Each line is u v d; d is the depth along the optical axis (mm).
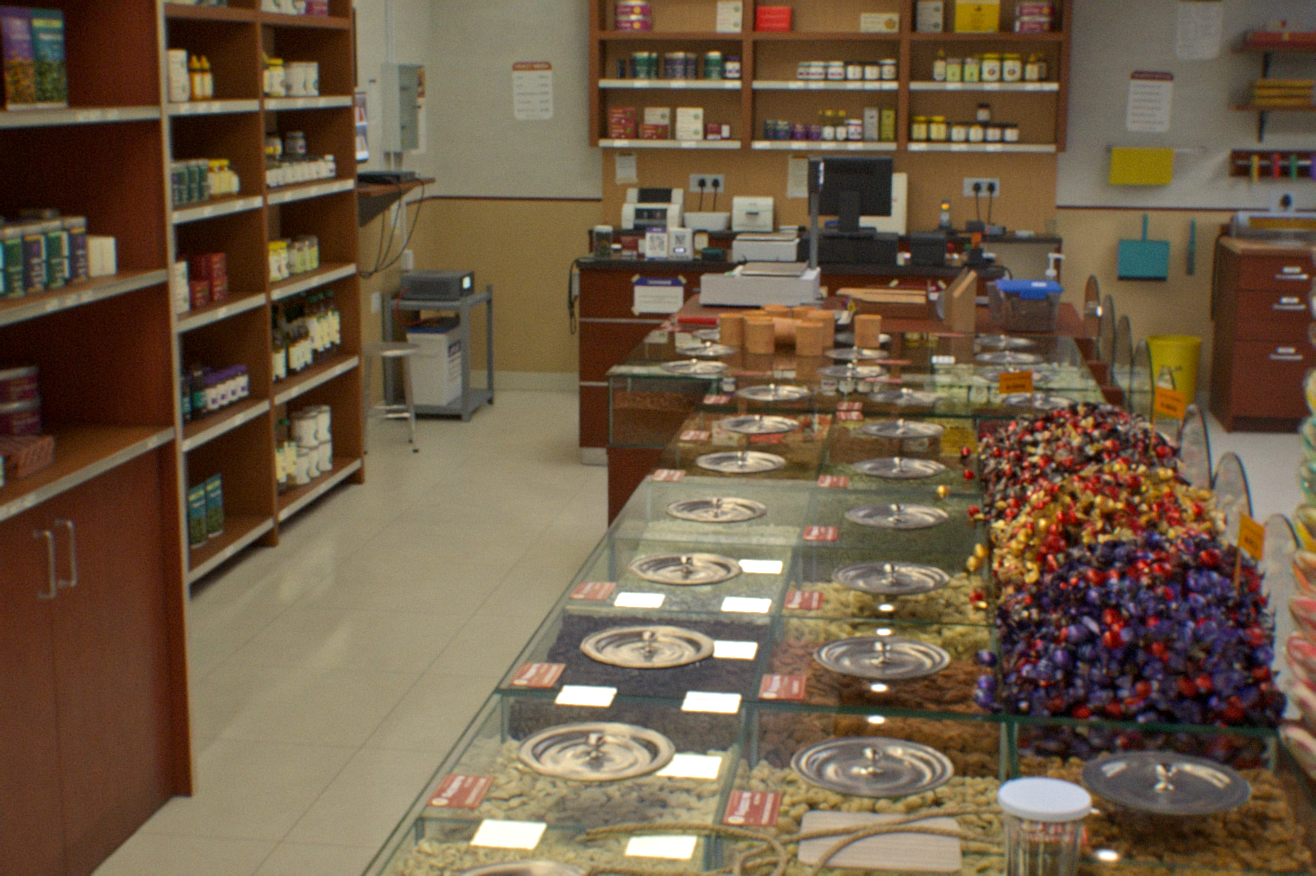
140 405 4287
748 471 3805
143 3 4108
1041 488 2957
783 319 5582
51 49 3876
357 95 8114
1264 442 8851
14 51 3718
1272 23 9090
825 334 5550
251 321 6640
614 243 9665
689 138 9594
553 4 9771
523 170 9959
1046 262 9658
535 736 2283
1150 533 2507
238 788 4518
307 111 7553
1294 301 8882
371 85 8883
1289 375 8950
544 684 2478
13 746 3651
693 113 9566
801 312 5701
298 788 4520
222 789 4511
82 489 3914
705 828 2003
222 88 6494
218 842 4202
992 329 5949
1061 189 9587
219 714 5035
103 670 4045
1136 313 9652
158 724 4349
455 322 9440
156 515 4298
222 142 6531
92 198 4209
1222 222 9506
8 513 3515
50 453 3861
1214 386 9510
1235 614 2390
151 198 4190
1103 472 2934
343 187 7446
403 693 5213
